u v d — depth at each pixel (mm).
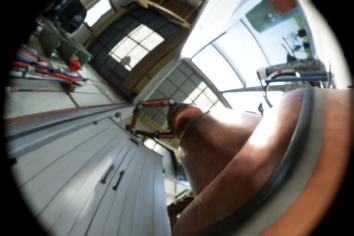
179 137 734
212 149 164
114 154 355
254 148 51
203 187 129
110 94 1579
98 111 542
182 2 1035
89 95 861
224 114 240
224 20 877
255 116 159
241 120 167
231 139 143
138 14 1591
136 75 1791
